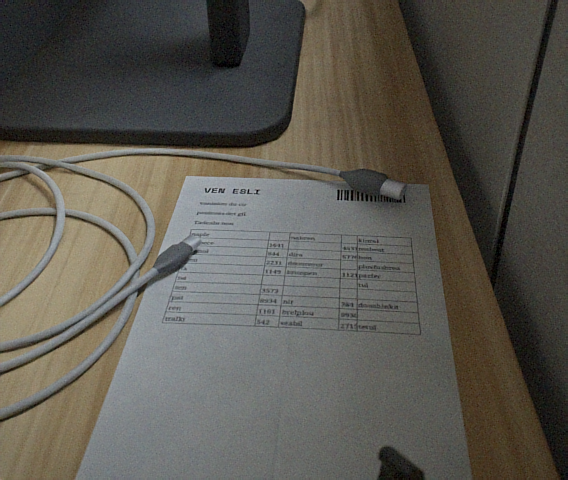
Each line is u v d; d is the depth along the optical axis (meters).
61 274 0.337
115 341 0.304
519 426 0.272
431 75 0.543
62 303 0.322
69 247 0.352
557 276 0.292
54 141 0.427
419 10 0.594
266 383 0.285
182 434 0.268
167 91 0.457
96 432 0.270
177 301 0.321
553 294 0.297
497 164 0.370
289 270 0.336
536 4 0.312
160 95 0.453
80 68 0.483
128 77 0.473
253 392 0.282
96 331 0.308
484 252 0.399
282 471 0.256
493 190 0.379
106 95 0.453
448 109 0.484
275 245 0.351
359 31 0.559
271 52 0.504
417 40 0.603
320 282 0.330
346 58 0.521
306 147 0.423
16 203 0.381
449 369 0.291
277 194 0.385
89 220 0.366
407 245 0.351
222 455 0.261
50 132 0.422
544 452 0.264
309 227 0.362
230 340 0.303
